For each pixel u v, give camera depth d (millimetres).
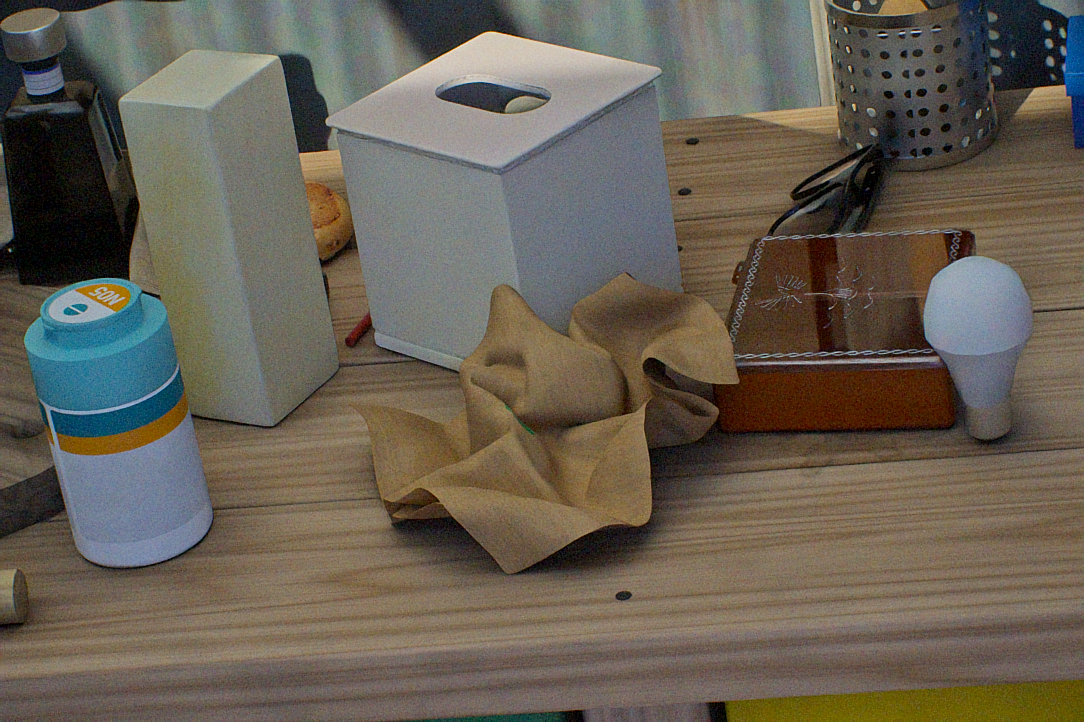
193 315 1911
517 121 1880
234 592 1763
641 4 2318
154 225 1892
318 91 2389
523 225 1864
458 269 1905
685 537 1745
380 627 1709
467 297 1911
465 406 1898
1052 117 2155
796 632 1654
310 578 1764
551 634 1679
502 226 1859
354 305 2055
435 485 1785
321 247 2105
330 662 1694
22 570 1818
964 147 2110
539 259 1881
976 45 2091
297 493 1852
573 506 1782
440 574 1748
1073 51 2107
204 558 1800
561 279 1900
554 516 1719
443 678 1691
